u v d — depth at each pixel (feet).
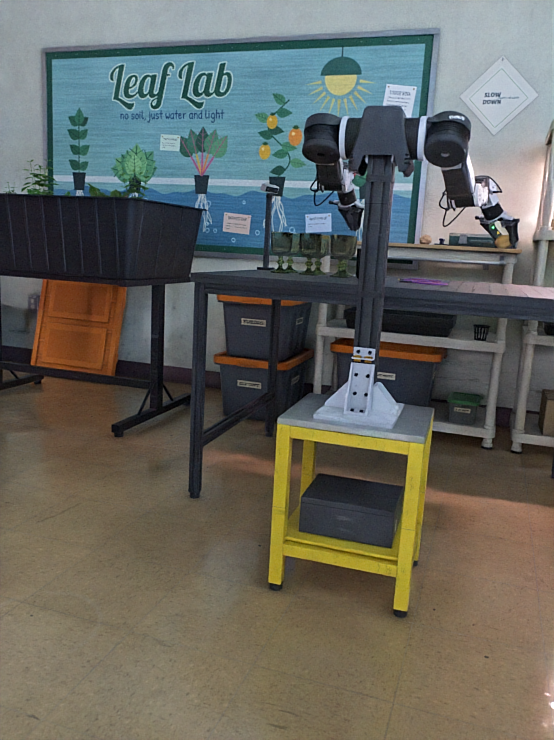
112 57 12.715
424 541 6.685
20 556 5.906
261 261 12.465
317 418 5.316
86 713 4.013
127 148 12.935
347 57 11.284
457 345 9.876
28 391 12.031
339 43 11.289
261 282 6.736
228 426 8.185
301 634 4.959
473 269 11.235
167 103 12.503
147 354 13.624
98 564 5.842
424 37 10.832
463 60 10.741
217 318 12.964
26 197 9.462
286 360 10.928
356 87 11.319
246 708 4.135
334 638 4.932
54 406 11.090
